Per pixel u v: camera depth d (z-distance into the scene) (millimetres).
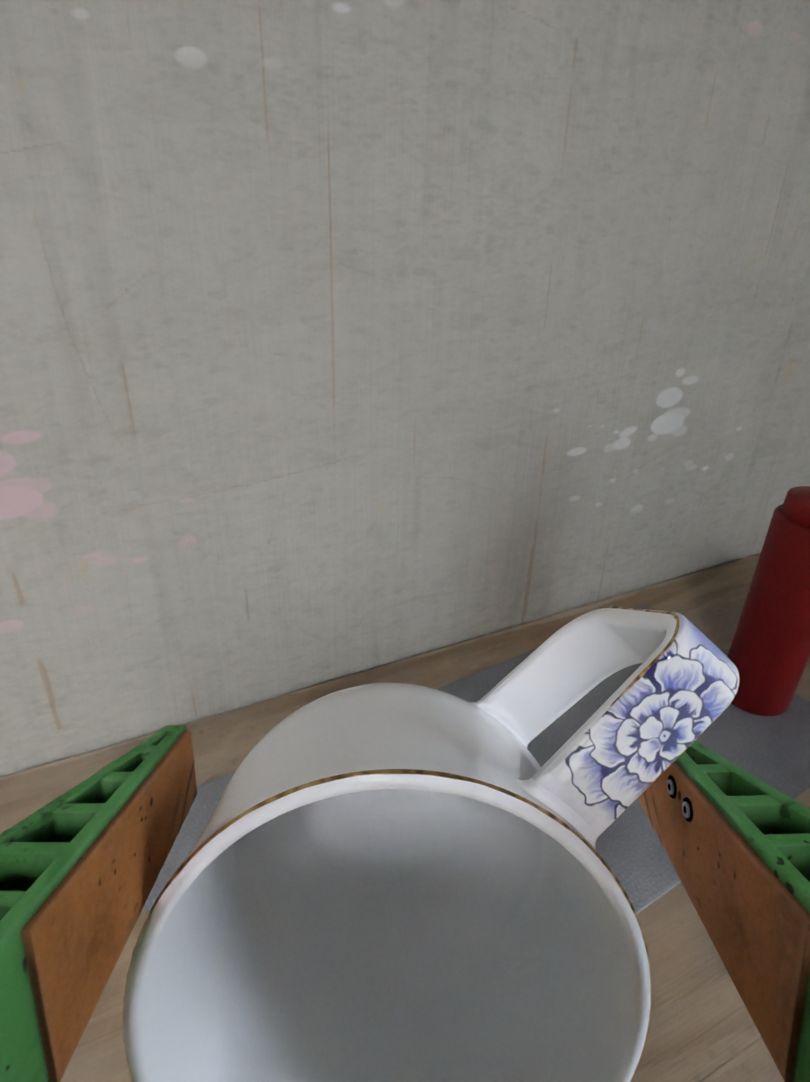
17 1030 72
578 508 613
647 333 557
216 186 369
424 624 590
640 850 422
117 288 370
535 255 478
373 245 423
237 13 338
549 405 544
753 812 96
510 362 509
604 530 642
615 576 681
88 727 485
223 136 360
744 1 461
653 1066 320
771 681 513
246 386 427
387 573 546
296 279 411
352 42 367
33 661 444
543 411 544
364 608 552
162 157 352
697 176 510
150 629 472
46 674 452
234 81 351
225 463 443
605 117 454
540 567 625
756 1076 316
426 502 532
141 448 414
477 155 427
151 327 387
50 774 470
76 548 424
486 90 411
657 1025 336
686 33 453
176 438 421
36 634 437
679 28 449
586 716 528
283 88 363
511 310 489
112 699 484
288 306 416
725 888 91
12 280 346
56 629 441
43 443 388
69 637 448
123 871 97
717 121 496
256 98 359
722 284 570
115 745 495
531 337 507
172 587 466
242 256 392
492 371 505
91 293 365
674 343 576
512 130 430
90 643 457
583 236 488
